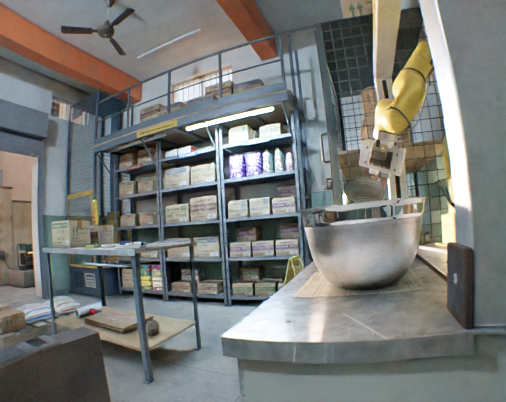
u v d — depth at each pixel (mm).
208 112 3334
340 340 264
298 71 3622
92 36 3414
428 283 405
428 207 1786
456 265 246
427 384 234
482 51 223
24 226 5332
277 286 3521
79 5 2810
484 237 219
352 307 364
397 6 623
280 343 283
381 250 384
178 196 4511
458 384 223
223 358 2078
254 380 302
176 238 4137
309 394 278
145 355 1673
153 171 4755
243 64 4256
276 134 3525
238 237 3907
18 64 3609
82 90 4822
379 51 848
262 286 3515
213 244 3777
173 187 4035
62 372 978
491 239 216
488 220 218
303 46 3922
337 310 361
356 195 454
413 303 329
